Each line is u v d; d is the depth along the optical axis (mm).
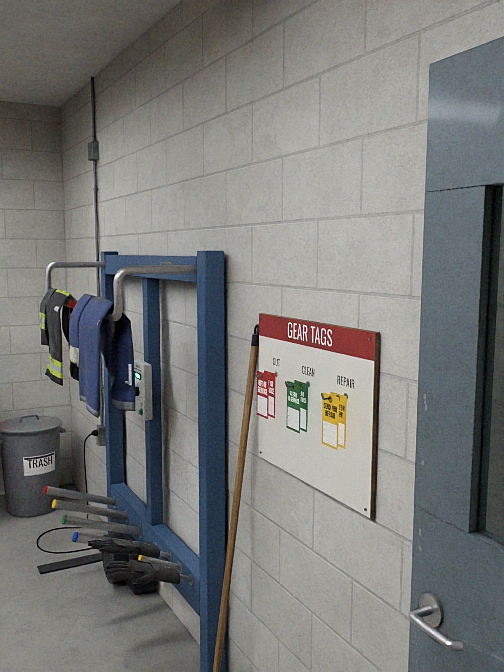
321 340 1909
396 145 1606
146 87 3110
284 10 2013
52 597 3346
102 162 3825
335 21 1791
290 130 2023
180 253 2862
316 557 2038
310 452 1997
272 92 2104
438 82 1266
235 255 2401
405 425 1638
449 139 1248
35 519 4327
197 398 2792
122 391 2521
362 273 1753
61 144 4682
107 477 3762
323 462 1937
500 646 1204
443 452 1311
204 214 2618
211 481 2517
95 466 4392
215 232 2538
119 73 3453
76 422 4806
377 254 1693
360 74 1711
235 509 2306
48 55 3439
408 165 1573
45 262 4724
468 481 1253
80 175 4284
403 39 1562
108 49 3336
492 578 1212
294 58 1980
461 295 1243
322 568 2011
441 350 1300
